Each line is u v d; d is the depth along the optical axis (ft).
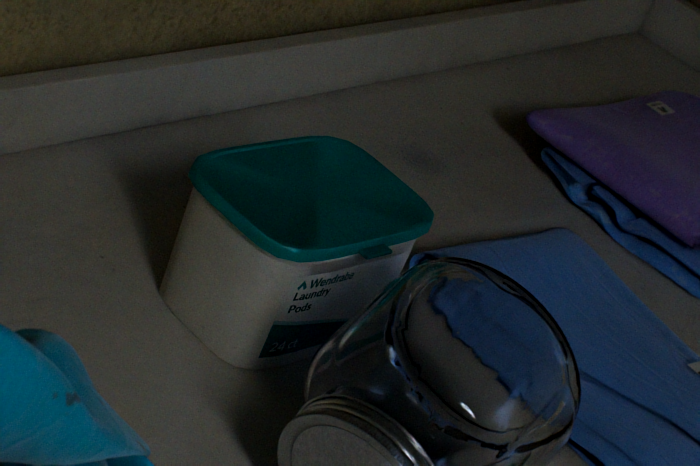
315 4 5.022
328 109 5.145
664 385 4.339
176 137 4.633
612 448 4.025
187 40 4.639
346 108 5.200
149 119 4.603
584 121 5.265
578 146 5.159
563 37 6.325
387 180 4.090
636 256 5.093
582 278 4.638
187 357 3.792
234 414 3.681
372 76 5.397
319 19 5.087
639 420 4.167
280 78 4.986
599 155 5.130
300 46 4.967
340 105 5.201
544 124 5.211
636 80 6.360
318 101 5.166
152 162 4.469
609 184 5.112
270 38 4.928
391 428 3.208
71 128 4.365
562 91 5.989
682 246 5.069
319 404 3.286
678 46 6.736
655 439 4.091
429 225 3.978
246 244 3.701
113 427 2.700
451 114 5.460
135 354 3.729
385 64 5.416
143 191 4.326
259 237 3.647
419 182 4.962
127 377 3.649
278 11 4.894
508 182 5.192
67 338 3.686
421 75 5.635
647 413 4.222
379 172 4.110
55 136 4.334
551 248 4.672
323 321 3.902
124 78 4.410
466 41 5.748
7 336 2.423
